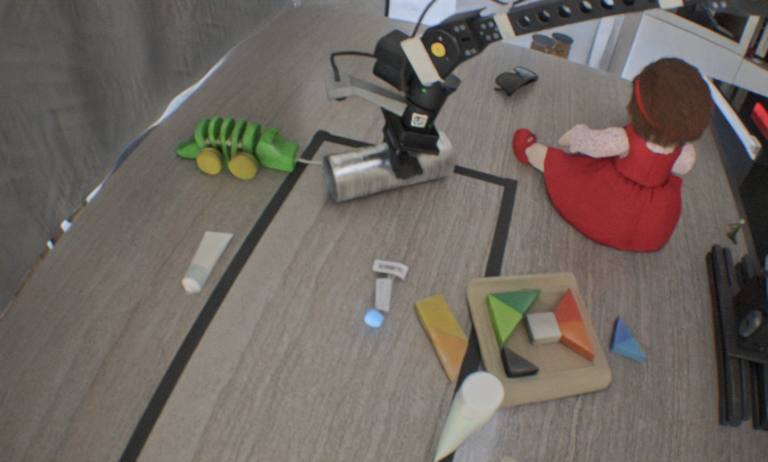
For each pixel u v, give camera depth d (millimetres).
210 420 526
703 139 1015
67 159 675
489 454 523
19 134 554
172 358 575
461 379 589
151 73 828
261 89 985
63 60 591
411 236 740
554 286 681
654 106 583
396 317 645
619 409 562
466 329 639
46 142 616
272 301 647
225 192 777
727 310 618
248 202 766
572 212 768
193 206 752
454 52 575
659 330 647
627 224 716
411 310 654
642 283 705
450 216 773
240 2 1053
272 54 1090
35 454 447
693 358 613
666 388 581
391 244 728
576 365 586
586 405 567
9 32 466
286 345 605
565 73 1133
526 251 735
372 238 733
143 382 546
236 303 640
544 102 1026
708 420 543
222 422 526
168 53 876
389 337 624
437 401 568
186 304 631
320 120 919
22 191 590
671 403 565
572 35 2479
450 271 701
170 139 863
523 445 531
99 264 660
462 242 739
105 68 710
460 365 587
